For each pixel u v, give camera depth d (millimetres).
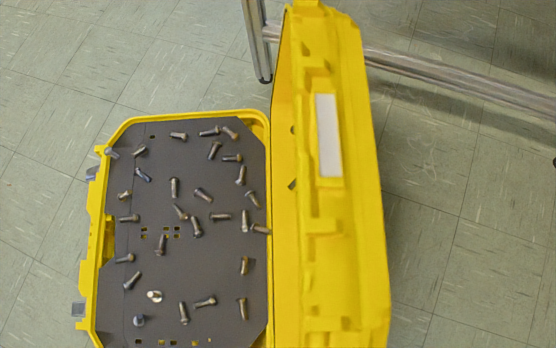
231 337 753
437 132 1022
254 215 833
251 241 815
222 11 1196
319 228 420
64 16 1243
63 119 1099
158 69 1135
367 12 1167
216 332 758
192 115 913
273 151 857
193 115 913
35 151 1069
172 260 810
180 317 770
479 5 1164
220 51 1143
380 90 1072
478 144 1005
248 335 753
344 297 419
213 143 888
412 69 842
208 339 754
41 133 1088
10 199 1023
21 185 1036
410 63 841
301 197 437
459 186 970
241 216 834
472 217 942
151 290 791
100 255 823
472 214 944
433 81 852
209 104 1084
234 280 790
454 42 1117
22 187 1033
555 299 861
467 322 860
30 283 940
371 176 478
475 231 930
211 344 750
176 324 766
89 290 784
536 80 1063
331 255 433
